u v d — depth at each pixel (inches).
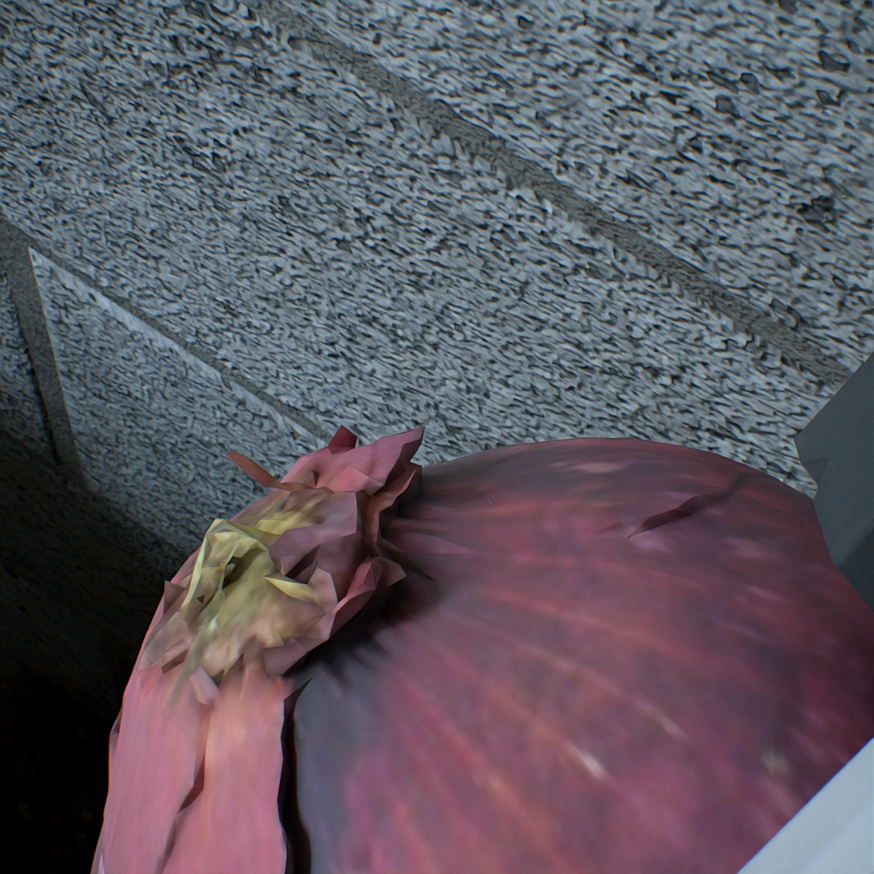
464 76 18.65
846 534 5.35
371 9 18.61
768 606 5.92
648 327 20.56
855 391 5.74
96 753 53.98
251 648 5.82
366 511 6.01
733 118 16.88
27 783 53.75
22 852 53.43
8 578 46.52
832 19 15.20
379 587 5.80
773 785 5.61
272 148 21.97
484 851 5.52
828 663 5.85
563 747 5.61
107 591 42.25
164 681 5.96
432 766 5.61
